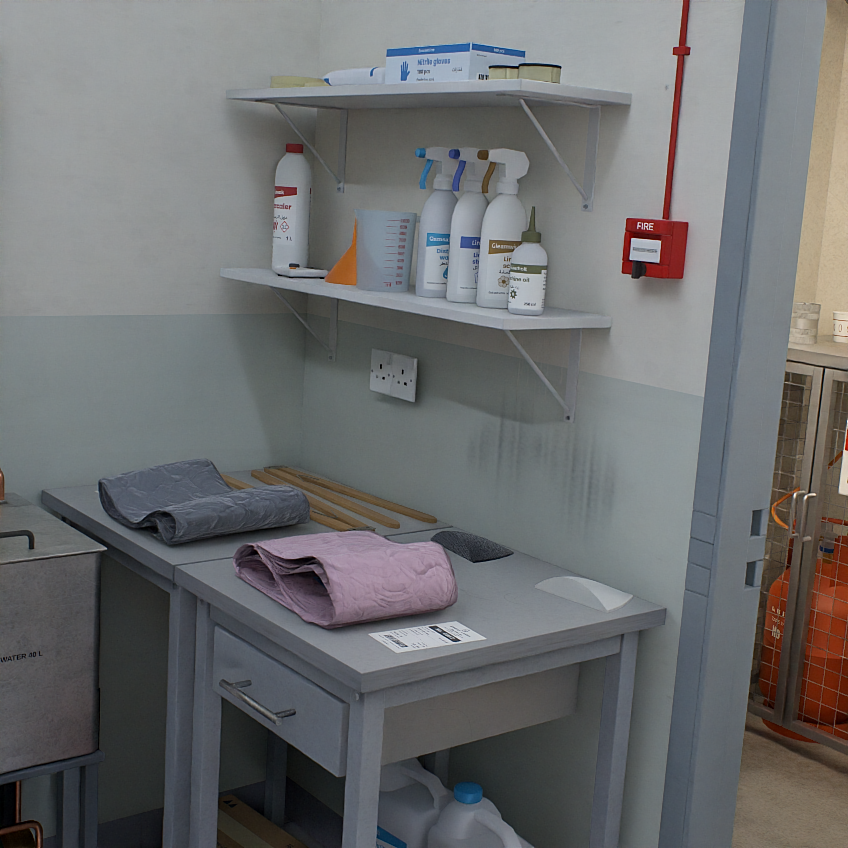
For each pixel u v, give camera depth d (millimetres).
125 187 2581
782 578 3624
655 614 2050
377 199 2657
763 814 3261
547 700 2067
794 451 4083
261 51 2708
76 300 2561
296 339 2888
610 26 2118
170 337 2700
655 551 2110
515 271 2070
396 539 2363
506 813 2449
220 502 2239
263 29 2702
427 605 1919
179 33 2591
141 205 2608
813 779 3480
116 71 2527
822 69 3828
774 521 3925
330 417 2843
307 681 1879
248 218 2760
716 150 1962
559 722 2317
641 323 2104
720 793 2115
